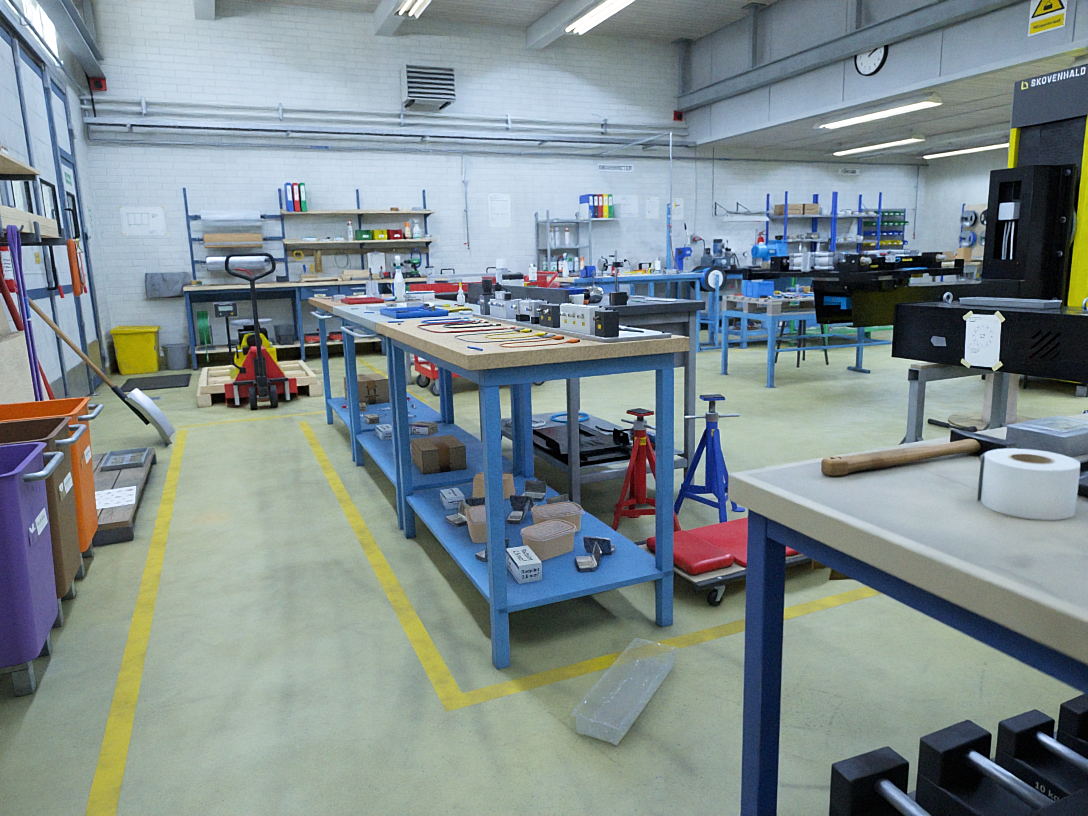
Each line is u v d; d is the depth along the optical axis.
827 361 7.213
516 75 9.647
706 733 1.752
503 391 6.289
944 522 0.857
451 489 2.918
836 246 12.228
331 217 9.026
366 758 1.697
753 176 11.358
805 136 10.173
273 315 8.944
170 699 1.951
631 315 3.175
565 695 1.919
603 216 10.147
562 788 1.584
